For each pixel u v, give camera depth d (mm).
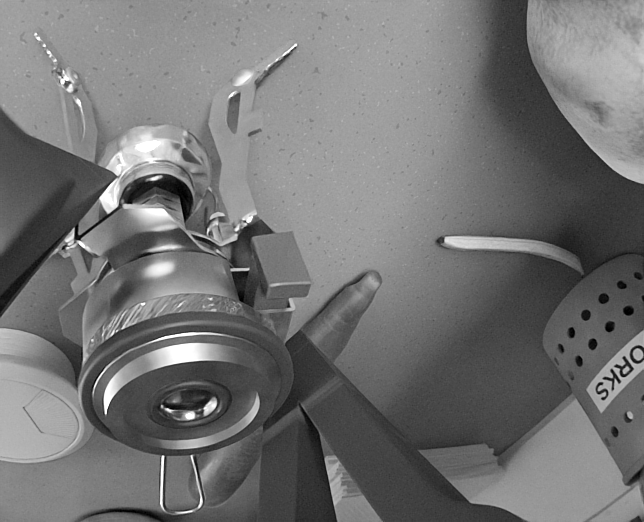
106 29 123
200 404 97
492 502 450
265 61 142
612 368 254
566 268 273
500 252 243
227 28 136
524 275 263
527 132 197
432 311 256
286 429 102
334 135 172
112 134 145
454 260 235
